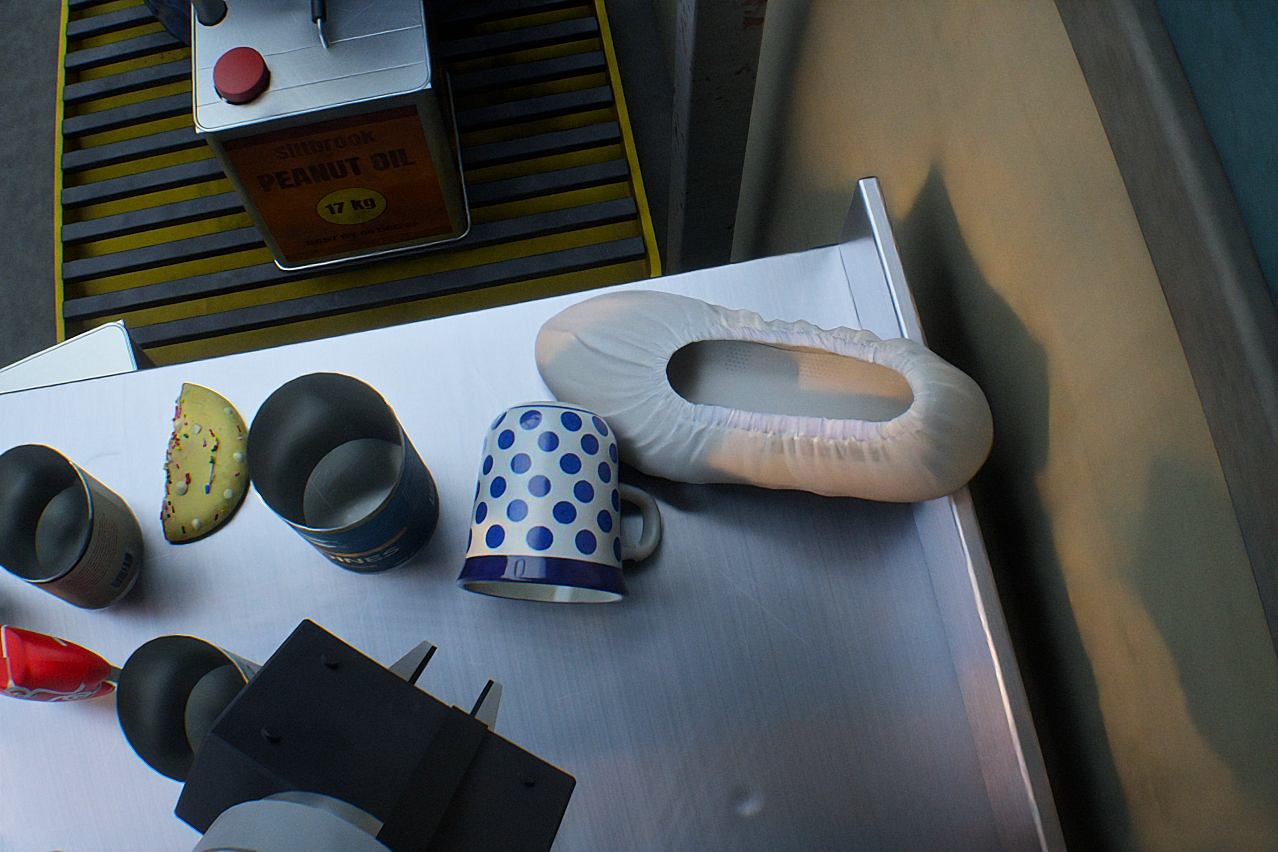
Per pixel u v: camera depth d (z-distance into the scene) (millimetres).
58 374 1205
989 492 728
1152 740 542
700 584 685
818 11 919
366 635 657
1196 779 498
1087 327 555
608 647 667
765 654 672
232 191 1585
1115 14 450
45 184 1659
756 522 702
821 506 708
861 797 643
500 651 661
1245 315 401
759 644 674
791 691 665
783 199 1166
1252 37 385
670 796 636
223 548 667
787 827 634
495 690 476
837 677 670
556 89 1767
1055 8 529
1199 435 465
